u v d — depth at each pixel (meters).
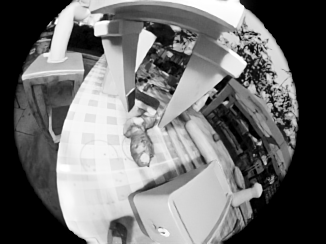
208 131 0.444
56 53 0.163
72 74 0.248
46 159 0.302
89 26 1.458
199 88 0.050
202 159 0.261
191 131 0.302
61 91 0.761
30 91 0.103
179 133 0.278
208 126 0.512
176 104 0.070
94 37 1.756
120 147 0.151
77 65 0.271
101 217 0.051
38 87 0.476
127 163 0.137
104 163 0.114
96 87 0.220
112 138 0.154
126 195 0.096
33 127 0.305
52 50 0.137
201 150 0.261
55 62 0.184
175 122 0.331
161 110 0.335
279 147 0.765
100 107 0.184
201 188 0.067
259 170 3.036
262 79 3.764
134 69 0.078
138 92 0.280
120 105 0.229
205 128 0.446
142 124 0.181
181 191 0.051
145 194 0.070
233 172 0.330
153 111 0.270
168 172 0.165
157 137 0.224
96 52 2.186
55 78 0.190
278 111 2.464
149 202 0.054
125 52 0.052
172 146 0.230
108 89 0.223
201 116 0.637
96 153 0.117
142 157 0.131
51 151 0.375
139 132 0.160
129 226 0.057
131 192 0.103
